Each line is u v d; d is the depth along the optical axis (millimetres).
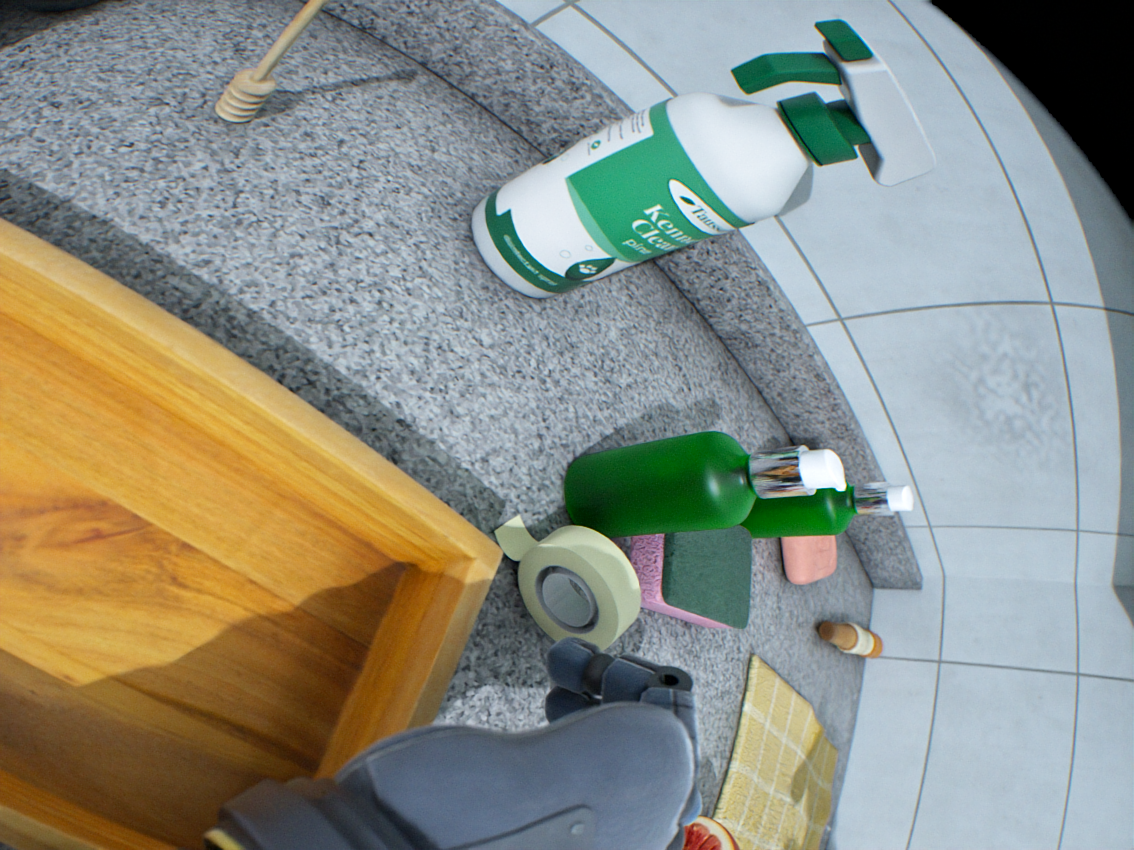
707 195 178
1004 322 229
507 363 290
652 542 332
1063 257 128
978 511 431
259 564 221
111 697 195
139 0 143
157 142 180
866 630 574
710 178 169
